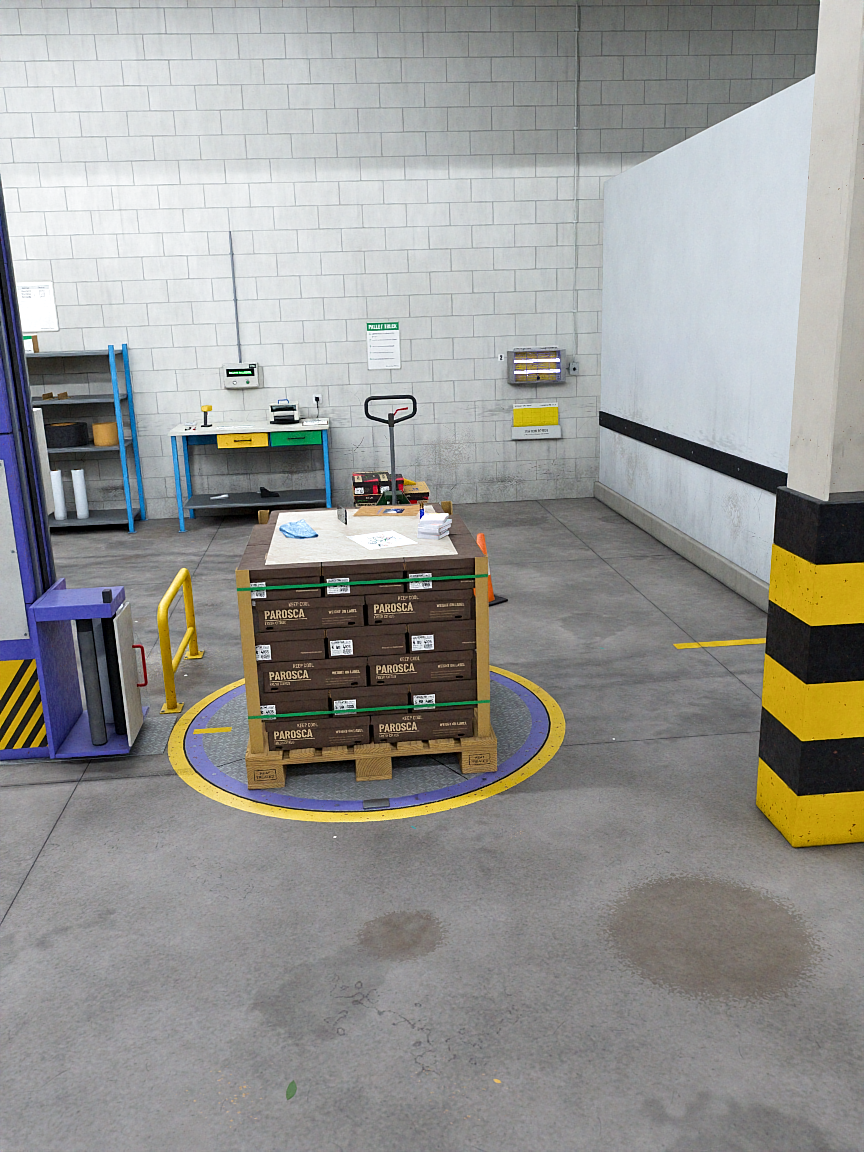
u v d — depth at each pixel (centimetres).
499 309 883.5
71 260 836.6
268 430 822.4
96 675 389.6
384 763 372.9
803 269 295.4
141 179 825.4
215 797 366.2
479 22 819.7
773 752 330.1
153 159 822.2
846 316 288.7
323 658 362.7
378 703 369.8
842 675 303.9
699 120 857.9
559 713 432.8
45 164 815.0
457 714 373.5
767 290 552.2
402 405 897.6
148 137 817.4
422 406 899.6
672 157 690.8
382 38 815.5
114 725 416.5
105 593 375.4
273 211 842.5
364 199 847.4
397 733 373.7
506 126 843.3
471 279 874.1
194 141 821.8
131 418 870.5
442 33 819.0
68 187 821.4
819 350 288.4
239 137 824.4
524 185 857.6
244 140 825.4
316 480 907.9
